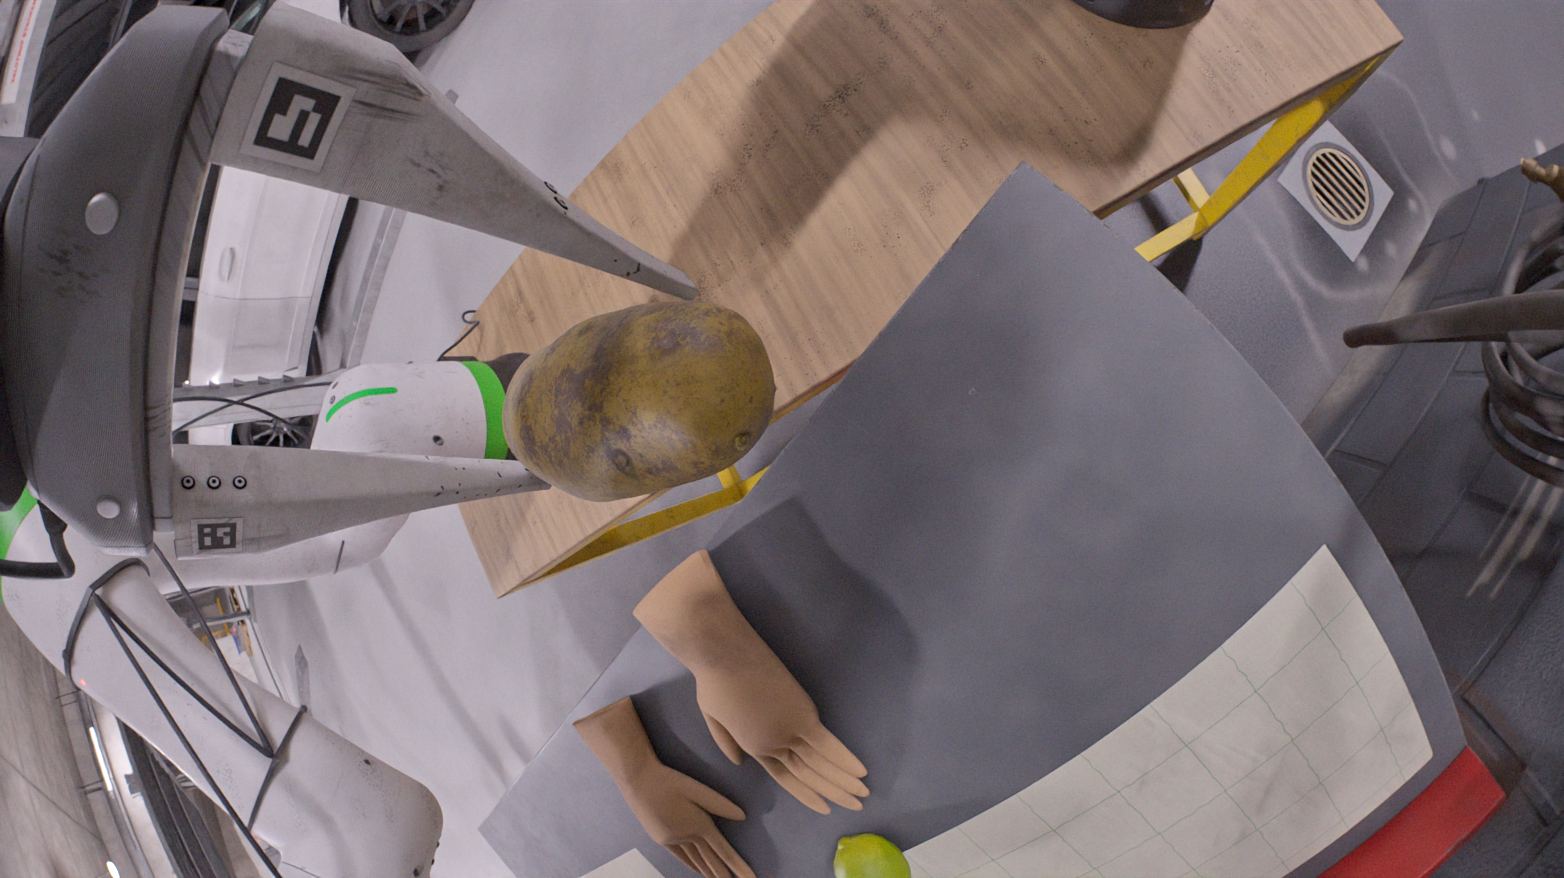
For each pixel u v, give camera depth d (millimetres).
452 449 469
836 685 388
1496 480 248
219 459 78
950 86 357
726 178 453
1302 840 228
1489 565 221
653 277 119
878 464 351
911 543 348
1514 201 254
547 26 1556
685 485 1515
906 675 362
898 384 338
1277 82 237
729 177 451
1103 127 313
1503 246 293
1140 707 291
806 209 425
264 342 2104
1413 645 190
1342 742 218
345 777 243
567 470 117
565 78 1538
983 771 345
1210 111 272
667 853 515
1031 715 325
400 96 52
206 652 217
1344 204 688
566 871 637
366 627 2951
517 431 126
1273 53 231
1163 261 919
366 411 386
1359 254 691
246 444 2353
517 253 1720
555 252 95
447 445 462
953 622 342
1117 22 286
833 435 362
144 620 175
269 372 2244
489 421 505
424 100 55
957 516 333
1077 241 276
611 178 510
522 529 643
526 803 640
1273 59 233
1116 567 292
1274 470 240
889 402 342
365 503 108
